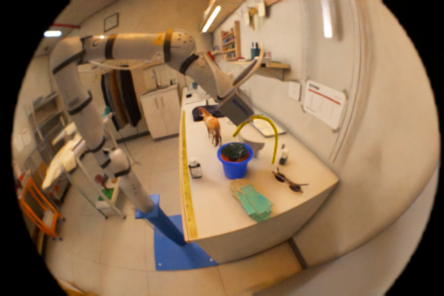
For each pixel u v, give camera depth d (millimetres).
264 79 823
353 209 326
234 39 949
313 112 503
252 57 693
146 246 823
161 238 900
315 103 476
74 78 125
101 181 935
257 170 502
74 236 595
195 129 798
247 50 903
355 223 302
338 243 372
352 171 343
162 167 1663
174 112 1983
